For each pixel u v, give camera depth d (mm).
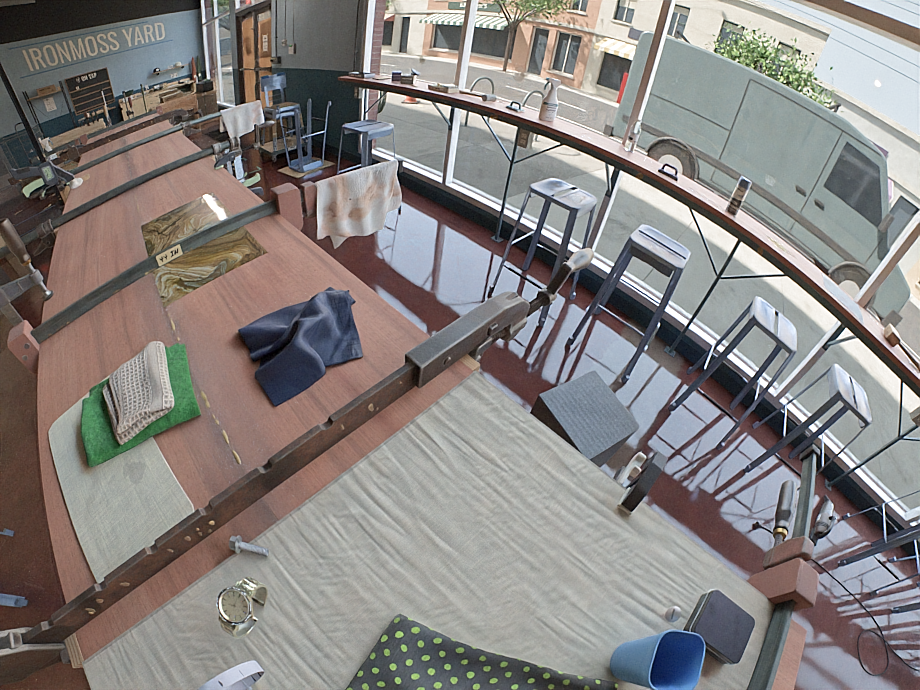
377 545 364
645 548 386
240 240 707
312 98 3590
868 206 2578
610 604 336
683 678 212
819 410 1240
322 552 346
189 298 572
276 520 360
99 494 303
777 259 1284
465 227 2915
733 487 1592
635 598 341
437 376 535
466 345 538
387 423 472
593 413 1364
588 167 4670
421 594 333
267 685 228
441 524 391
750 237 1314
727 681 249
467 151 4311
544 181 1927
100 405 371
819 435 1500
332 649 274
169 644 222
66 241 666
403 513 394
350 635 289
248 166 3546
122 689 169
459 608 327
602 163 4991
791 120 2871
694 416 1906
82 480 304
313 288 627
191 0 4356
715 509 1500
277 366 474
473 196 2901
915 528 984
